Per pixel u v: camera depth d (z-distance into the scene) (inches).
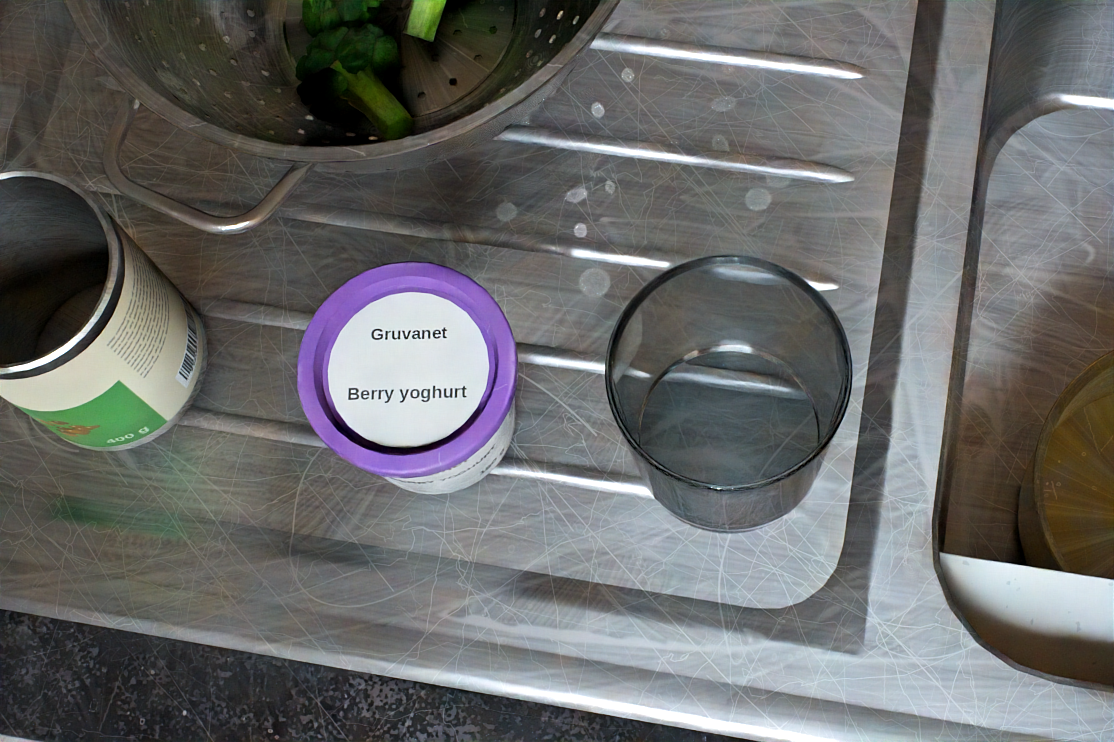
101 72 28.16
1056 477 31.18
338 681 24.74
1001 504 31.33
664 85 27.18
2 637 25.38
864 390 25.44
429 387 23.30
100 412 24.36
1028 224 32.83
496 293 26.41
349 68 25.26
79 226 24.59
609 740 24.15
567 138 26.94
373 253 26.79
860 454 25.12
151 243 27.19
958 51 26.61
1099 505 30.96
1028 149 33.27
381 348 23.53
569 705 24.30
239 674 24.90
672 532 25.09
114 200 27.46
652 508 25.22
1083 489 31.07
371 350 23.53
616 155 26.90
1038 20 30.77
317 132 26.00
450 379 23.31
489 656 24.50
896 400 25.10
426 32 26.26
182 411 26.07
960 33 26.70
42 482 26.19
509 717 24.37
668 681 24.19
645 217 26.56
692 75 27.18
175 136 27.70
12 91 27.92
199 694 24.87
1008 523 31.22
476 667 24.46
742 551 24.91
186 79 25.28
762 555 24.87
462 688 24.53
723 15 27.44
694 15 27.48
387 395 23.32
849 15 27.24
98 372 23.25
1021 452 31.57
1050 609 25.30
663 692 24.12
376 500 25.63
